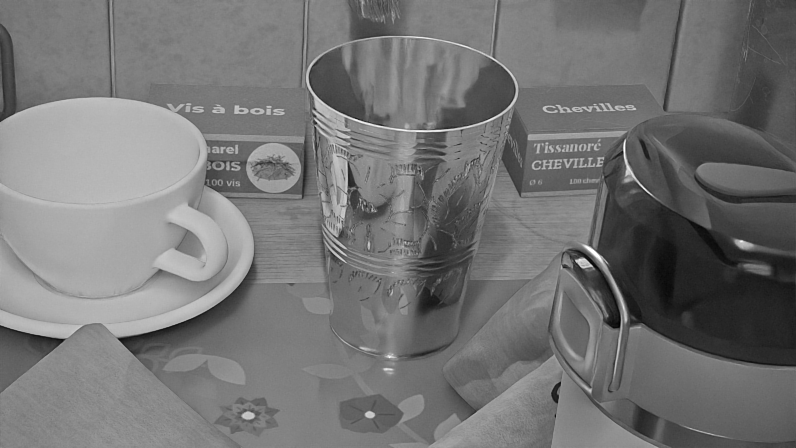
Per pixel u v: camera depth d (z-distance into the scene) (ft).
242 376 2.298
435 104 2.382
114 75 3.011
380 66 2.357
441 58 2.352
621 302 1.142
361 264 2.258
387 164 2.130
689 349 1.137
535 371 1.962
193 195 2.333
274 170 2.723
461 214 2.213
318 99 2.152
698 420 1.158
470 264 2.321
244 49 2.985
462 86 2.352
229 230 2.525
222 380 2.287
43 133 2.482
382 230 2.203
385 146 2.112
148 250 2.313
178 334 2.377
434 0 2.979
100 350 2.211
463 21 3.009
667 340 1.145
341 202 2.214
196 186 2.333
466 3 2.990
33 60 2.943
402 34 3.008
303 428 2.205
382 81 2.368
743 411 1.144
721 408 1.146
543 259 2.640
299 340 2.384
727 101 3.174
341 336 2.379
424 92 2.379
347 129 2.125
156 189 2.508
